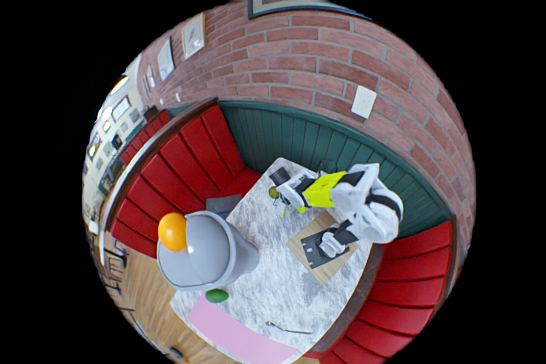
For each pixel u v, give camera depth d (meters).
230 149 0.847
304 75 0.320
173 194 0.575
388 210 0.129
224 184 0.931
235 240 0.204
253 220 0.526
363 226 0.161
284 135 0.626
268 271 0.418
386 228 0.130
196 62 0.358
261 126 0.656
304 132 0.545
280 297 0.362
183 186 0.626
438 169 0.185
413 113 0.168
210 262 0.148
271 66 0.332
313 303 0.341
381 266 0.594
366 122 0.342
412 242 0.420
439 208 0.236
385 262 0.573
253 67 0.360
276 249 0.463
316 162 0.653
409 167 0.296
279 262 0.436
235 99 0.579
